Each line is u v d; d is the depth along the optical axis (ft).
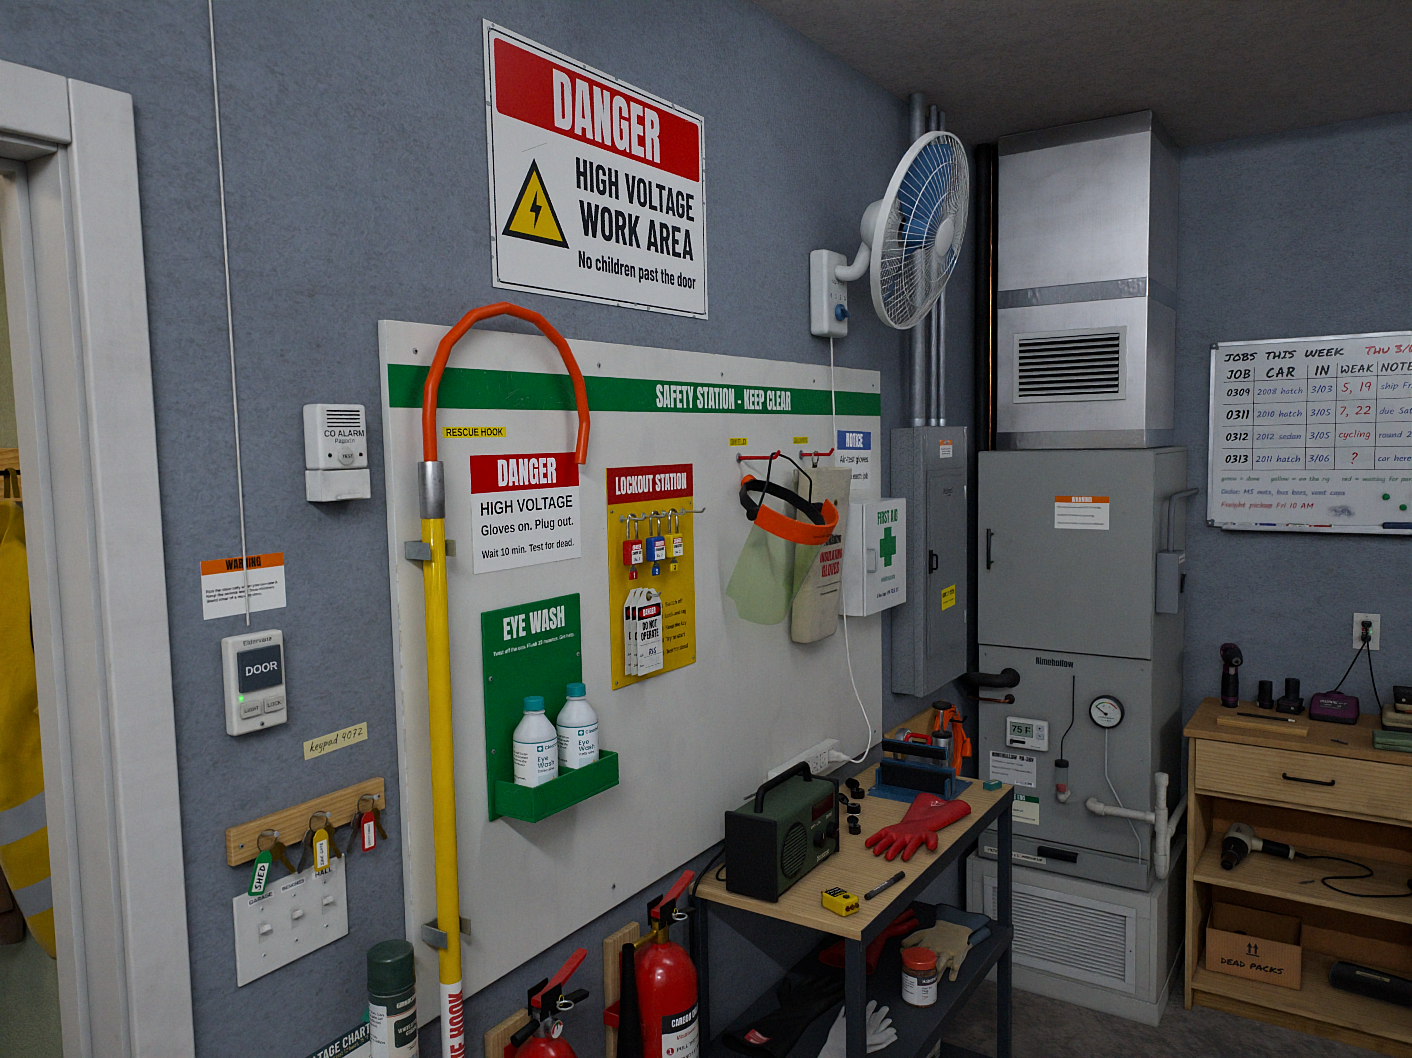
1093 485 10.365
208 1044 4.159
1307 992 10.439
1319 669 11.086
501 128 5.328
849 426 8.732
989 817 8.295
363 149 4.638
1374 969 10.526
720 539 7.102
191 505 4.025
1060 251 10.560
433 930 4.935
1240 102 9.885
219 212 4.085
